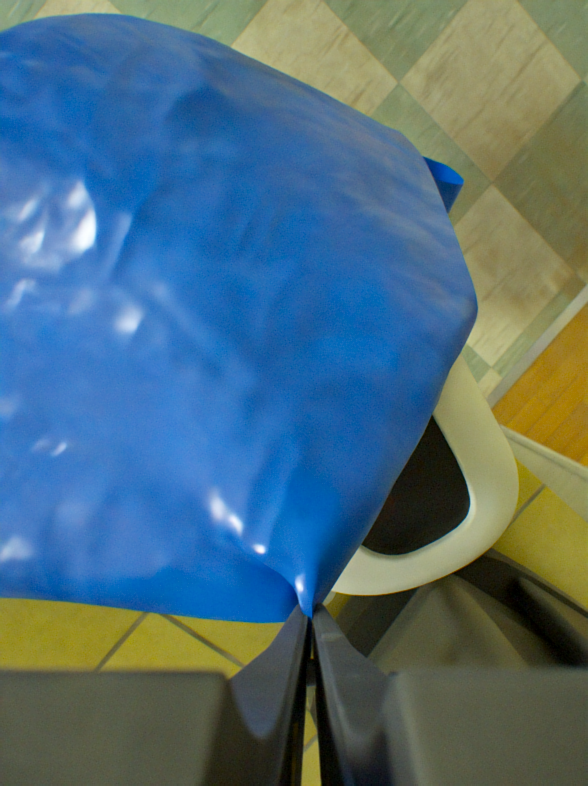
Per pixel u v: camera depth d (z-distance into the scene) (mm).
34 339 148
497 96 1085
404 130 1071
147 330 138
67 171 147
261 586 132
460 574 207
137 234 142
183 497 134
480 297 1161
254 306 135
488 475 164
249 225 145
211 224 143
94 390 142
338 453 125
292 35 1008
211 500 131
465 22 1049
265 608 132
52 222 147
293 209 151
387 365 134
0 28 936
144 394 137
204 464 130
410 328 140
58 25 160
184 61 165
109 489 139
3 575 148
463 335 146
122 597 144
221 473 128
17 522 144
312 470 123
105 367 141
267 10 994
